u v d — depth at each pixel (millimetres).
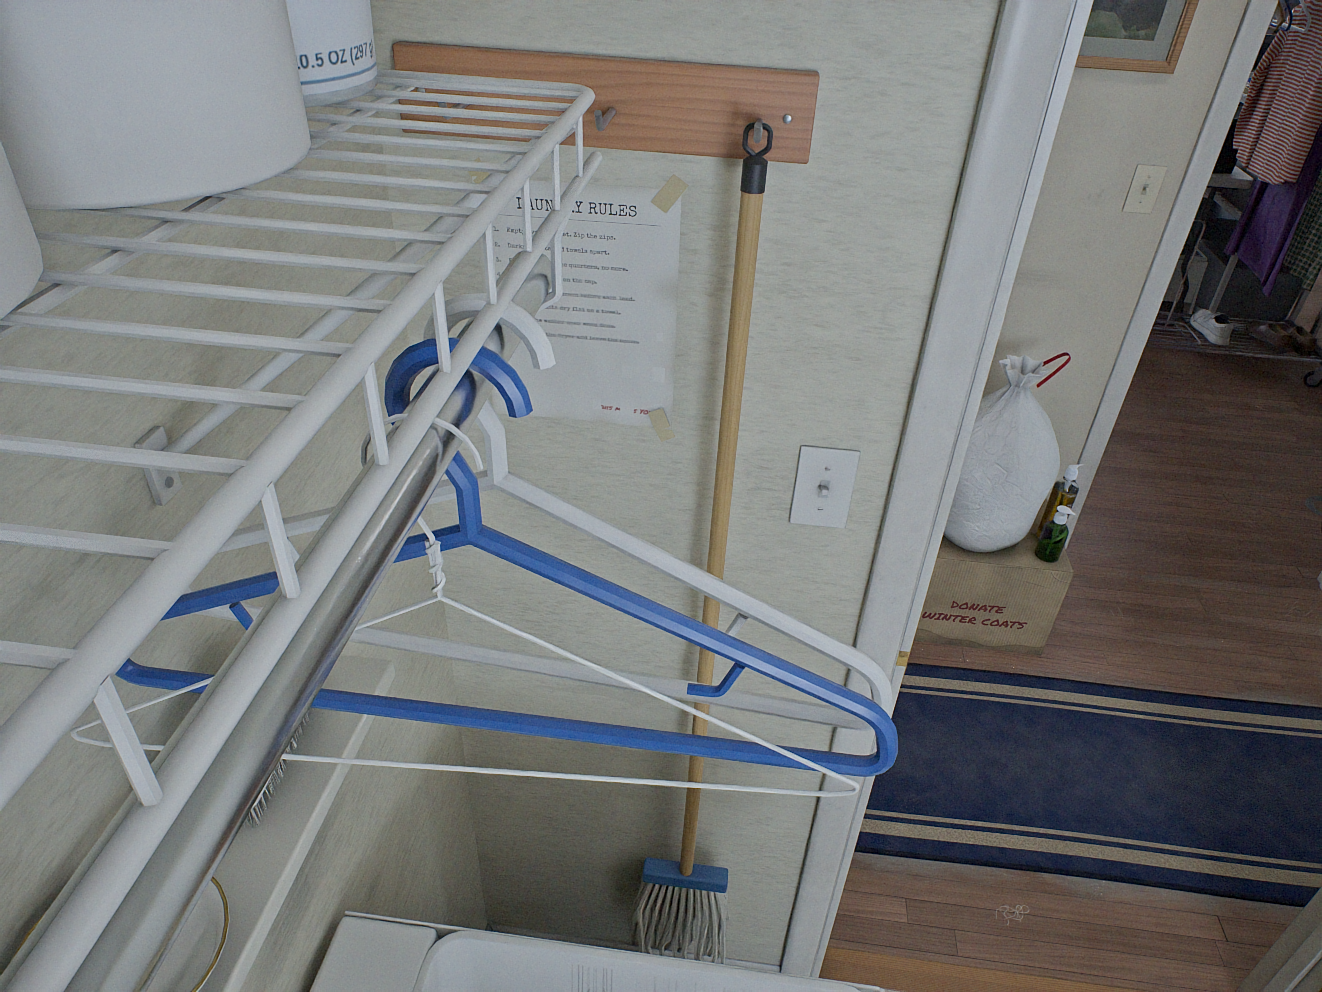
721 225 928
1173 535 3074
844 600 1197
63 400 526
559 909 1722
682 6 817
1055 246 2292
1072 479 2378
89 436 550
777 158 864
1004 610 2496
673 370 1028
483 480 451
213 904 549
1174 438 3602
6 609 500
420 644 531
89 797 585
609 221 938
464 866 1561
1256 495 3295
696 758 1303
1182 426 3683
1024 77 805
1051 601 2459
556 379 1054
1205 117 2081
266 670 180
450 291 1007
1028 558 2436
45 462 517
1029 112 823
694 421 1066
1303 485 3364
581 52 849
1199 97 2062
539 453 1119
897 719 2353
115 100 270
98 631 138
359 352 217
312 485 848
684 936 1525
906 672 2491
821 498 1101
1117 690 2471
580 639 1297
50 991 128
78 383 200
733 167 893
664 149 871
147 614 144
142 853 146
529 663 522
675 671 1312
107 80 266
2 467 487
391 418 330
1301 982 1631
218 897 546
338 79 403
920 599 1180
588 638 1294
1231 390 3961
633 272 967
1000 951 1870
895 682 1271
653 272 965
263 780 220
